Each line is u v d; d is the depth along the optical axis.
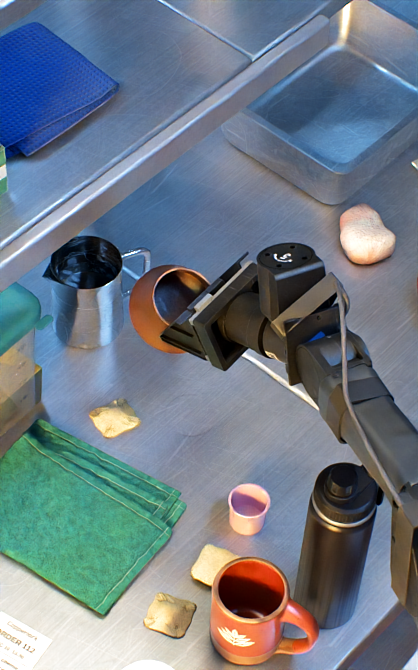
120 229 2.314
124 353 2.177
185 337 1.826
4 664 1.888
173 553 1.991
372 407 1.591
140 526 1.993
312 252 1.697
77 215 1.760
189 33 1.929
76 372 2.154
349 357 1.653
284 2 1.970
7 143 1.786
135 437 2.094
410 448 1.544
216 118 1.878
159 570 1.975
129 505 2.011
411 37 2.465
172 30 1.931
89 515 2.000
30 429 2.084
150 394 2.138
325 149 2.427
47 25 1.926
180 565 1.981
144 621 1.928
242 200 2.359
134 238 2.304
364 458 1.576
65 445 2.072
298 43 1.934
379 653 2.682
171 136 1.828
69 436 2.081
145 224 2.322
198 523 2.019
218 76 1.885
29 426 2.098
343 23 2.535
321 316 1.685
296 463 2.080
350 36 2.546
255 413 2.126
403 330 2.223
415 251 2.313
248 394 2.145
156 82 1.874
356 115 2.475
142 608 1.943
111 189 1.785
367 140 2.443
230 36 1.928
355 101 2.494
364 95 2.503
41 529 1.984
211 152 2.416
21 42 1.888
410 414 2.136
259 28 1.939
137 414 2.117
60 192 1.762
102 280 2.189
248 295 1.777
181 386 2.148
